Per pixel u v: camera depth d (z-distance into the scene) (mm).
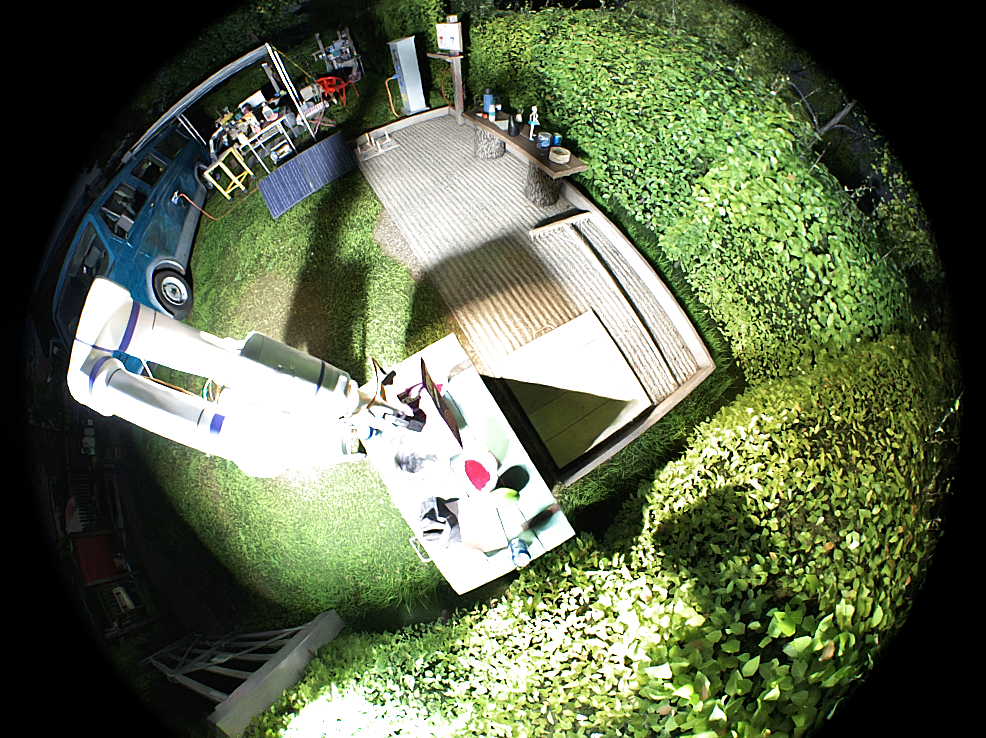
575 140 1454
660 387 1489
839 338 552
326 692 472
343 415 419
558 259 1617
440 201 1704
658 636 412
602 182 1664
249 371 270
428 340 1528
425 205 1698
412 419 520
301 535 1333
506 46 886
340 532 1348
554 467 1418
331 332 1524
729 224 973
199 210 1626
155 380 261
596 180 1648
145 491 1266
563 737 260
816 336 791
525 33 684
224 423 327
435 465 855
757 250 927
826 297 568
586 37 511
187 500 1311
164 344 314
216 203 1919
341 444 1218
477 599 1296
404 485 821
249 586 1226
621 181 1568
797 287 774
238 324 1558
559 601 934
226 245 1732
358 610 1259
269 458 379
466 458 826
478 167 1779
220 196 1962
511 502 802
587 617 658
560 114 1330
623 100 803
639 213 1561
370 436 778
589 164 1598
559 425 1425
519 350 1487
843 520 239
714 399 1484
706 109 514
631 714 253
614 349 1493
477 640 790
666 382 1494
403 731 312
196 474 1359
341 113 2167
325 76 2977
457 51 978
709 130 625
